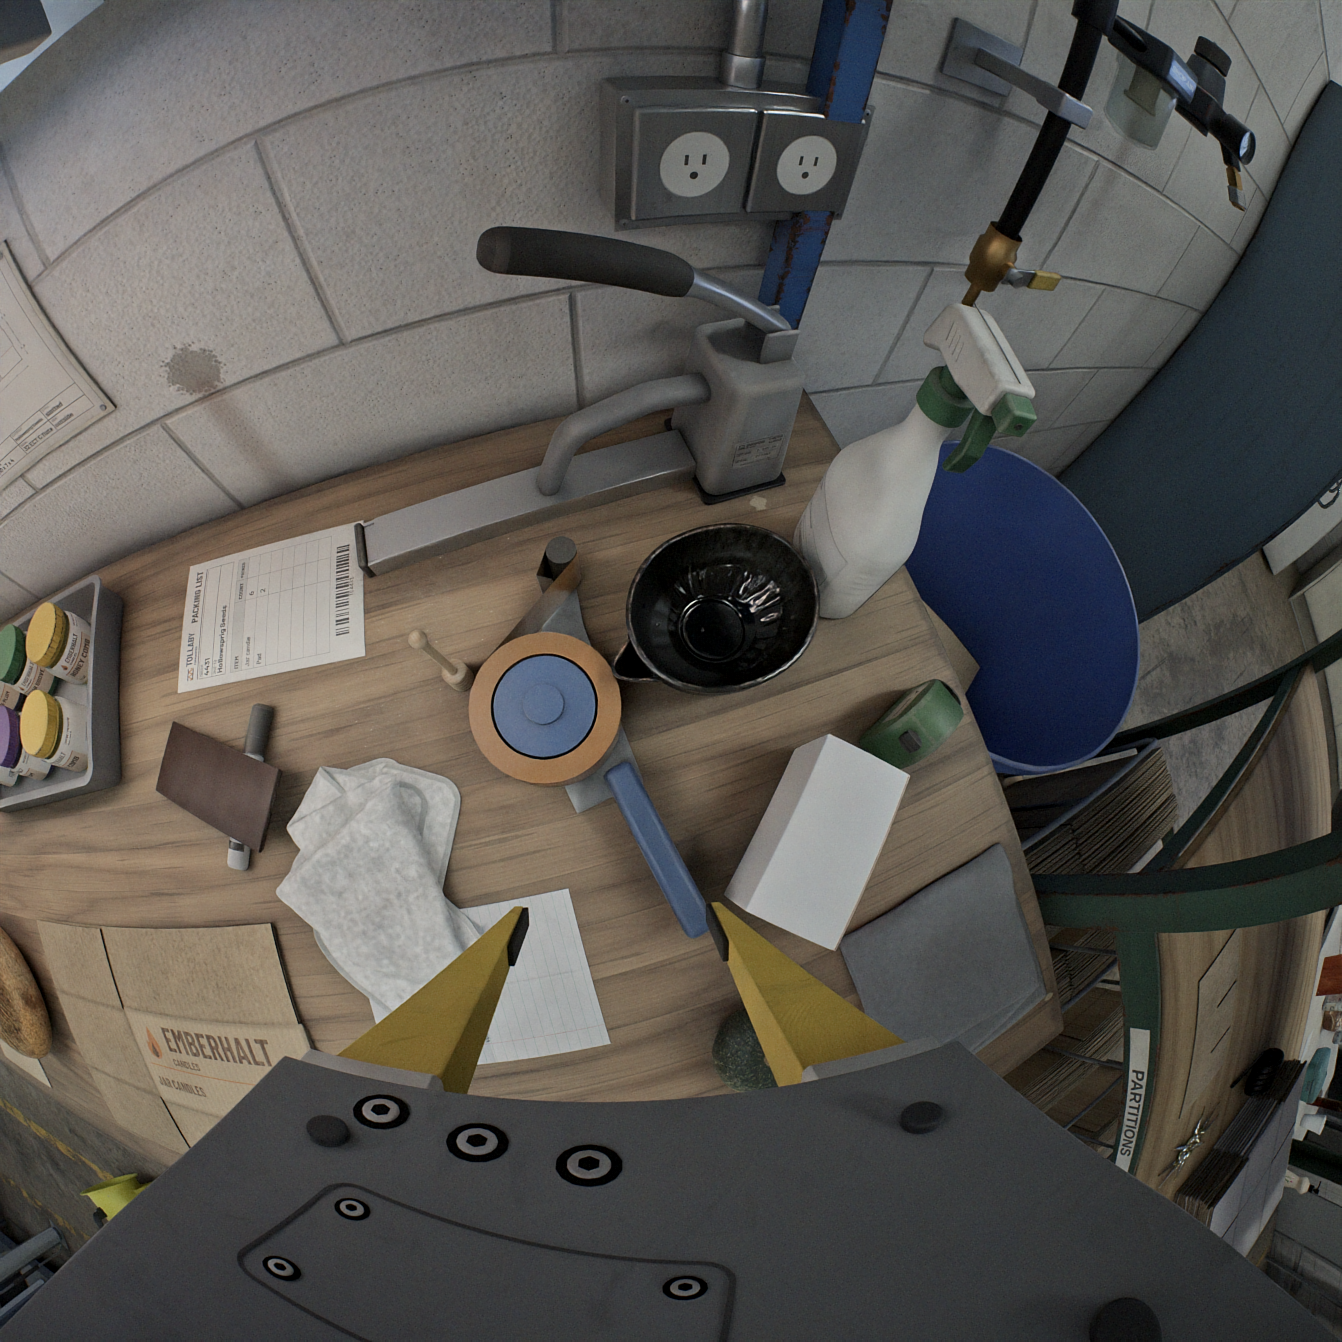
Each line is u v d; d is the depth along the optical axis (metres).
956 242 0.451
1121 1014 0.604
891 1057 0.070
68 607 0.395
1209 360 0.648
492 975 0.120
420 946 0.318
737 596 0.440
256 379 0.380
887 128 0.320
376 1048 0.077
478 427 0.540
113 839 0.336
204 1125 0.217
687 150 0.276
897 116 0.309
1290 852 0.133
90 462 0.351
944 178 0.372
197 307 0.295
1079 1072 0.561
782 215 0.347
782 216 0.348
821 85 0.248
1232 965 0.204
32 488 0.323
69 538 0.408
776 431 0.434
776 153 0.288
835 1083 0.056
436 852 0.363
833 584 0.399
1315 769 0.277
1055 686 0.845
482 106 0.255
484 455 0.512
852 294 0.503
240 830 0.335
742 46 0.228
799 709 0.422
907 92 0.285
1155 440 0.877
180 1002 0.278
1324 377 0.312
